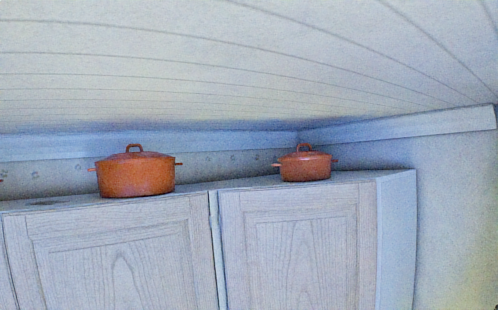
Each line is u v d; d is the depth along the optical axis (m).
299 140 1.555
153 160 0.799
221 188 0.923
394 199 0.948
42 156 0.858
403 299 1.008
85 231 0.658
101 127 0.866
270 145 1.455
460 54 0.350
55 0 0.176
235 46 0.327
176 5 0.221
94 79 0.386
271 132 1.404
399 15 0.249
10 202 0.729
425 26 0.269
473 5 0.209
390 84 0.549
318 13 0.252
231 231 0.890
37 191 0.851
